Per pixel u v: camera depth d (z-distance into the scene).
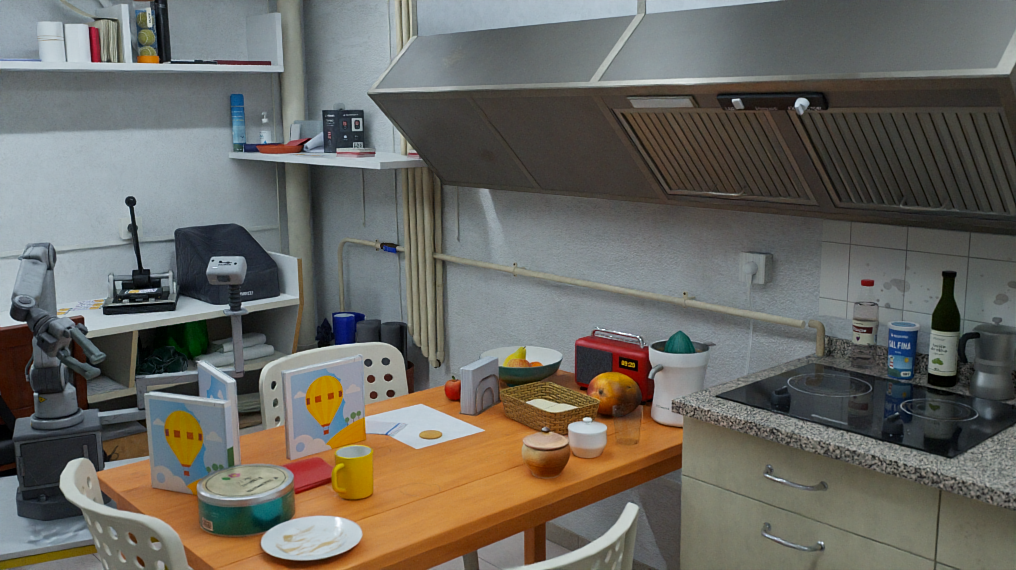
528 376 2.785
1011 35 1.741
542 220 3.359
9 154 3.637
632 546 1.811
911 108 1.880
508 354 2.999
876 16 1.984
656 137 2.452
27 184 3.691
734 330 2.809
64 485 1.869
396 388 2.964
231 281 2.529
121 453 3.674
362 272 4.264
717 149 2.355
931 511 1.817
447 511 2.005
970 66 1.748
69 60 3.512
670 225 2.938
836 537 1.977
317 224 4.502
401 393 2.967
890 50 1.894
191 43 4.043
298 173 4.312
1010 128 1.777
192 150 4.103
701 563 2.256
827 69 1.963
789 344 2.677
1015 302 2.207
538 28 2.785
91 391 3.511
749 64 2.118
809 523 2.021
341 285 4.313
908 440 1.908
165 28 3.802
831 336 2.569
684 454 2.253
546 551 3.448
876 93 1.896
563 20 2.725
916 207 2.066
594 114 2.517
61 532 2.342
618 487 2.323
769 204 2.410
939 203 2.069
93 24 3.608
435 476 2.194
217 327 4.273
